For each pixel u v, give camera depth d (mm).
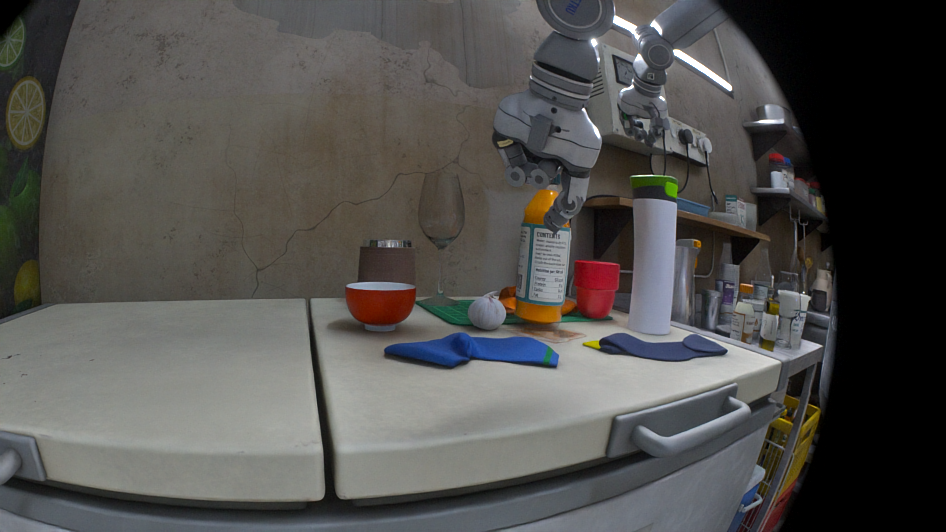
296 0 774
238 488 230
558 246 514
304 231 878
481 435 253
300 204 867
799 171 1155
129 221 804
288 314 645
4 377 279
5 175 522
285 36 791
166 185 807
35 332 462
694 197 1052
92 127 744
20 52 445
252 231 859
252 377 351
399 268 663
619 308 735
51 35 533
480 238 945
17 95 491
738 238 1080
